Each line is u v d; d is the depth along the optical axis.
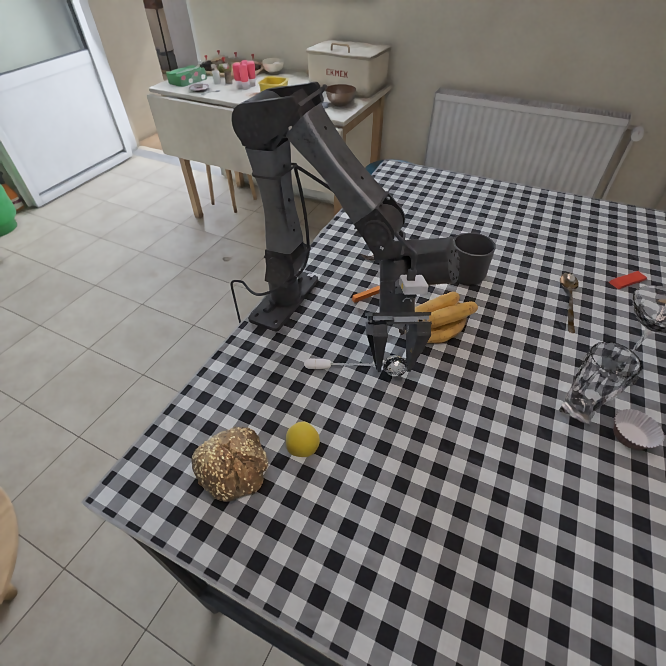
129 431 1.588
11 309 2.077
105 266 2.312
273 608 0.521
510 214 1.156
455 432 0.688
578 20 1.631
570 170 1.874
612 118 1.681
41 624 1.166
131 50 3.204
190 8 2.349
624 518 0.590
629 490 0.617
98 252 2.406
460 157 2.059
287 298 0.880
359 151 2.417
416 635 0.500
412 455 0.661
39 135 2.648
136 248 2.429
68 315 2.041
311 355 0.809
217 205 2.758
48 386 1.742
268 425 0.703
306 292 0.924
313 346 0.826
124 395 1.704
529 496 0.613
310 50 1.924
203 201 2.797
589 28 1.632
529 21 1.701
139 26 3.198
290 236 0.767
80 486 1.440
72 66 2.697
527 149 1.896
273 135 0.620
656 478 0.629
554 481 0.629
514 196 1.225
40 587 1.229
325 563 0.556
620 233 1.084
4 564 1.063
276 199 0.708
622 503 0.604
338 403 0.731
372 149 2.290
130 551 1.294
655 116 1.711
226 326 1.972
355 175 0.635
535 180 1.968
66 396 1.705
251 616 0.989
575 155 1.824
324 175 0.635
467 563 0.553
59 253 2.405
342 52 1.875
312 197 2.774
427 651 0.489
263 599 0.528
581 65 1.715
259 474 0.628
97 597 1.209
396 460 0.656
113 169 3.154
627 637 0.496
